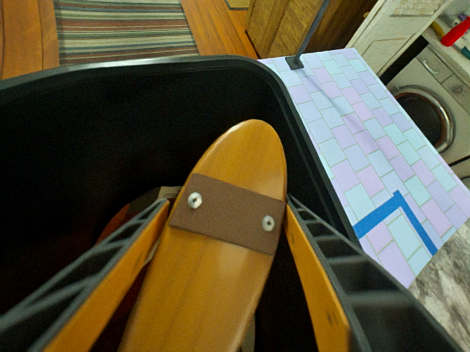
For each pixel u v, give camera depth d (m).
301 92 0.839
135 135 0.339
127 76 0.263
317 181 0.261
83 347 0.081
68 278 0.086
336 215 0.239
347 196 0.659
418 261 0.623
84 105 0.263
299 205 0.128
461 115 1.399
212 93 0.345
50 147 0.264
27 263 0.277
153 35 1.839
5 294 0.264
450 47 1.415
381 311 0.068
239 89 0.353
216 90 0.344
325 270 0.077
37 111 0.236
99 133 0.302
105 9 1.836
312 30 0.795
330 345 0.070
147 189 0.471
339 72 0.986
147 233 0.101
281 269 0.333
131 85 0.273
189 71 0.295
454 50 1.408
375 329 0.067
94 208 0.377
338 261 0.081
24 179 0.255
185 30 1.985
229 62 0.317
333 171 0.691
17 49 1.483
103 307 0.083
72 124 0.268
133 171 0.403
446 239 0.689
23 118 0.231
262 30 1.898
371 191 0.695
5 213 0.244
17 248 0.262
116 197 0.418
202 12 2.203
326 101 0.855
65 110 0.253
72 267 0.086
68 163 0.293
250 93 0.354
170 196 0.457
